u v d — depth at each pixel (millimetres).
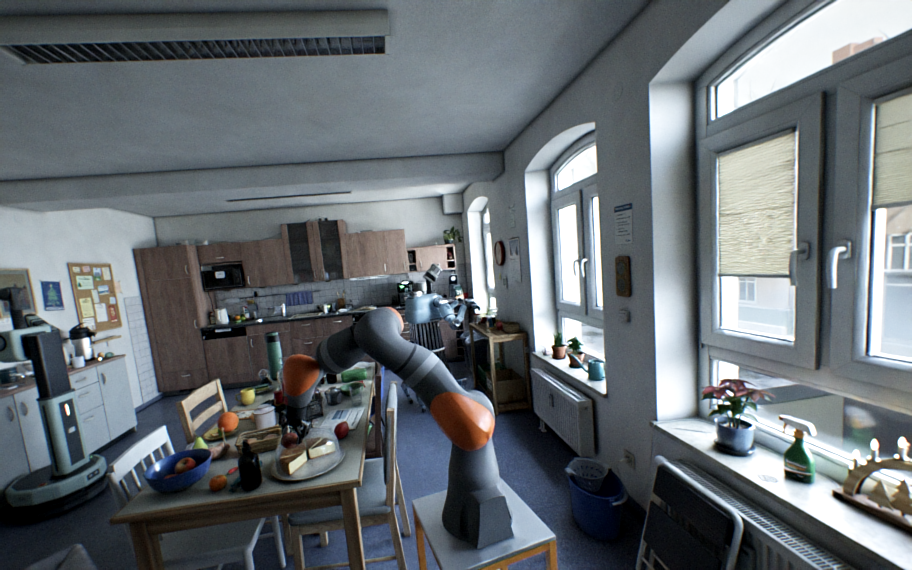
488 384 3876
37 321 2864
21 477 2699
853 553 1084
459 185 5164
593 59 2075
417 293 3806
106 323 4305
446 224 5919
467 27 1688
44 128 2299
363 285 5852
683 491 1480
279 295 5715
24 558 2191
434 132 2995
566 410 2599
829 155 1228
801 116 1277
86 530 2399
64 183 3265
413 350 1157
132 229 4935
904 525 1066
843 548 1108
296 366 1305
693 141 1737
